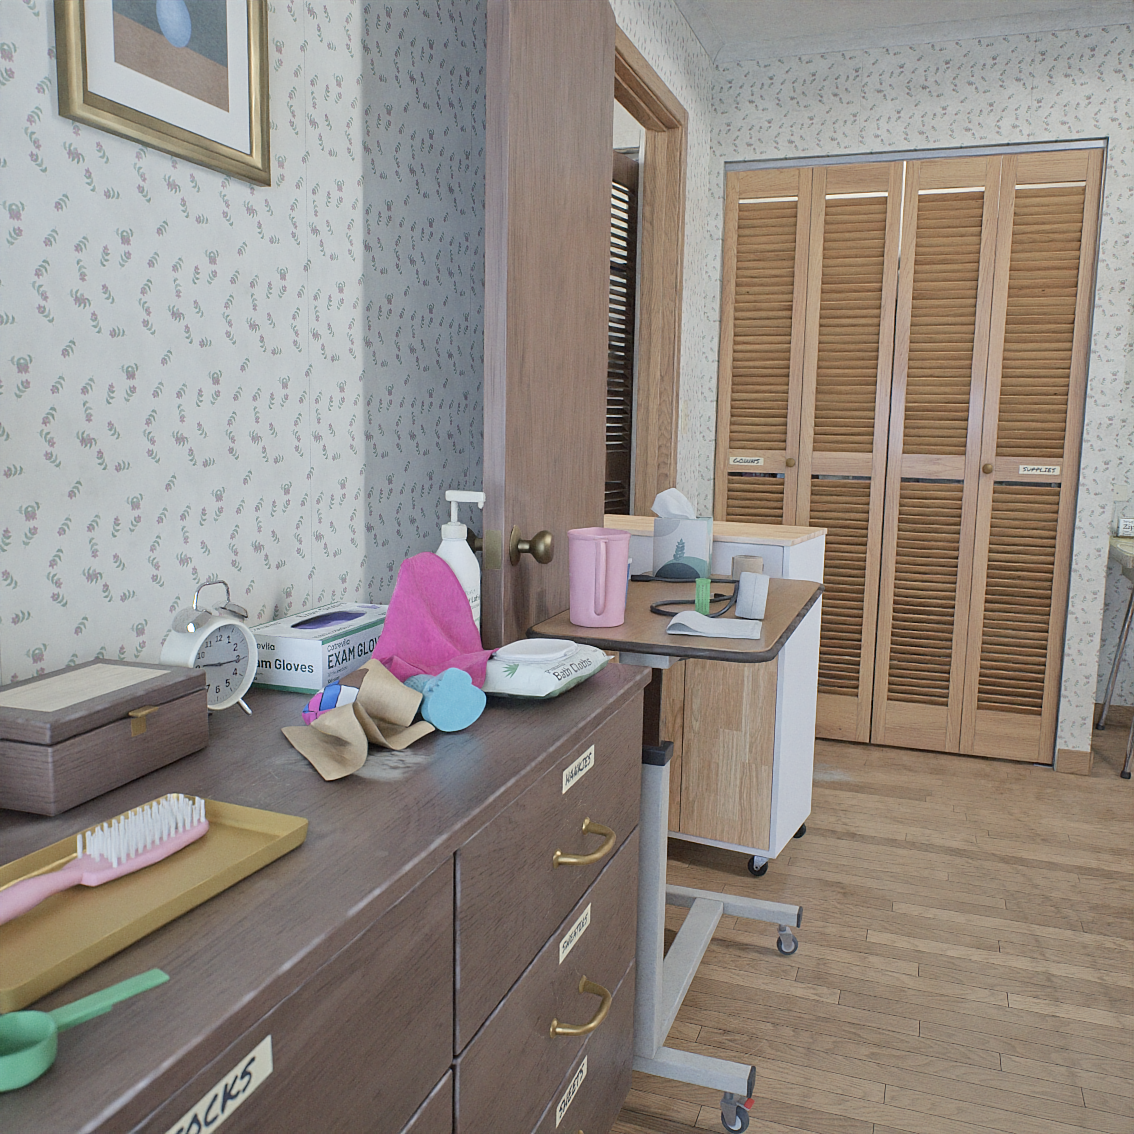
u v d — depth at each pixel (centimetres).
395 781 94.6
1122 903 251.5
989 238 338.1
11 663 99.4
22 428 98.8
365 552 159.9
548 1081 112.7
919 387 351.0
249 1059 60.5
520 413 165.2
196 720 100.4
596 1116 131.7
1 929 65.8
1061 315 334.4
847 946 228.1
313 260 142.0
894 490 357.5
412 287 168.6
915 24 330.8
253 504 133.0
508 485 160.0
